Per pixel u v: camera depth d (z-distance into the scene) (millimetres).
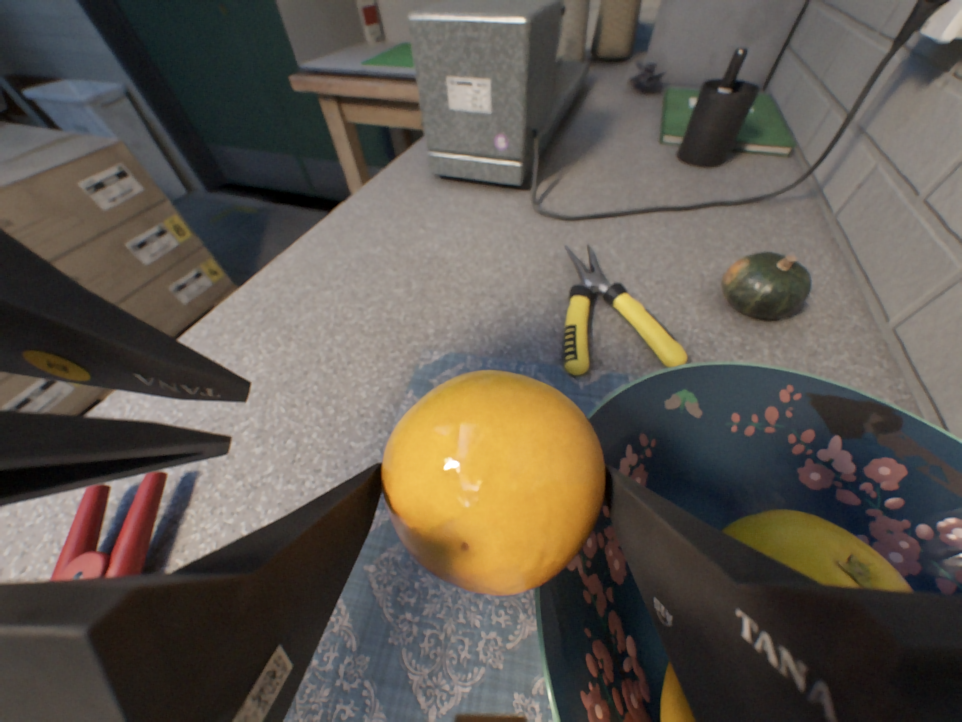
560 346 331
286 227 2172
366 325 354
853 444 194
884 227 372
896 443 186
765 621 57
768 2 715
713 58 802
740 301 335
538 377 306
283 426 283
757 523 165
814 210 477
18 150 1089
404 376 312
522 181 506
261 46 1760
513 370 311
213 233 2145
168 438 74
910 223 341
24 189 970
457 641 193
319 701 179
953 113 326
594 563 168
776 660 56
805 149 574
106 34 1827
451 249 435
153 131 2235
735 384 209
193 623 54
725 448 215
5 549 229
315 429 280
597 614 155
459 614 201
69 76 2119
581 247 432
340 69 1106
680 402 208
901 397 289
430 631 196
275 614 71
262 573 67
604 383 301
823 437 200
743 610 62
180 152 2281
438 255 428
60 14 1825
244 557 69
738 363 208
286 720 175
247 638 64
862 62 483
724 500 216
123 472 77
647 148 620
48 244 1037
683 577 77
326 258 428
